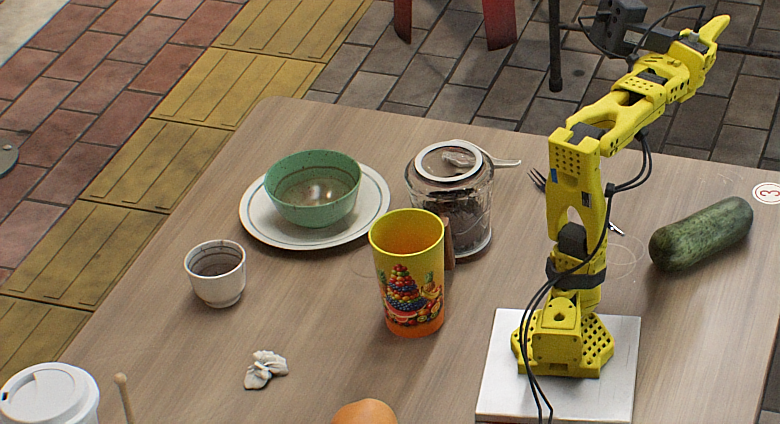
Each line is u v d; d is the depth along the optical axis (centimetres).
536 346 155.2
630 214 182.9
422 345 164.9
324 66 347.0
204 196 185.9
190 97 337.0
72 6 367.7
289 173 182.5
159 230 180.7
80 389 140.4
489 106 333.6
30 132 326.5
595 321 163.7
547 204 156.1
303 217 175.8
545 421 154.8
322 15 364.7
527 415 154.6
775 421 258.0
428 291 161.9
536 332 154.1
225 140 323.9
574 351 155.2
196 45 354.2
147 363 162.7
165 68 346.1
